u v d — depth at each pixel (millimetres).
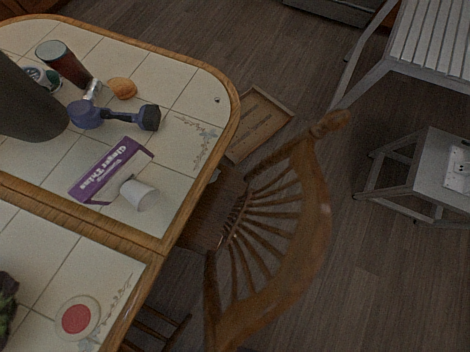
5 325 466
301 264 253
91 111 587
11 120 504
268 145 1472
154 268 530
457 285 1205
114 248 543
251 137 1482
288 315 1134
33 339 475
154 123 611
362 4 1641
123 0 1926
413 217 1210
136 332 1090
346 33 1861
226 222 812
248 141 1470
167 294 1151
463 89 799
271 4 1962
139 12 1880
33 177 600
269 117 1549
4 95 449
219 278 1184
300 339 1099
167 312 1123
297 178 393
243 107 1564
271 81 1660
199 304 1140
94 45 772
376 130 1536
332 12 1782
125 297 508
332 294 1173
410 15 858
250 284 347
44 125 580
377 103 1617
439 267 1235
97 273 523
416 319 1143
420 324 1136
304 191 337
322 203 285
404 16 855
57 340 476
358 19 1749
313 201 298
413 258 1248
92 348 473
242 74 1676
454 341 1114
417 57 781
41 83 659
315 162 369
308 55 1762
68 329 476
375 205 1349
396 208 1209
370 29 1439
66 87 707
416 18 853
